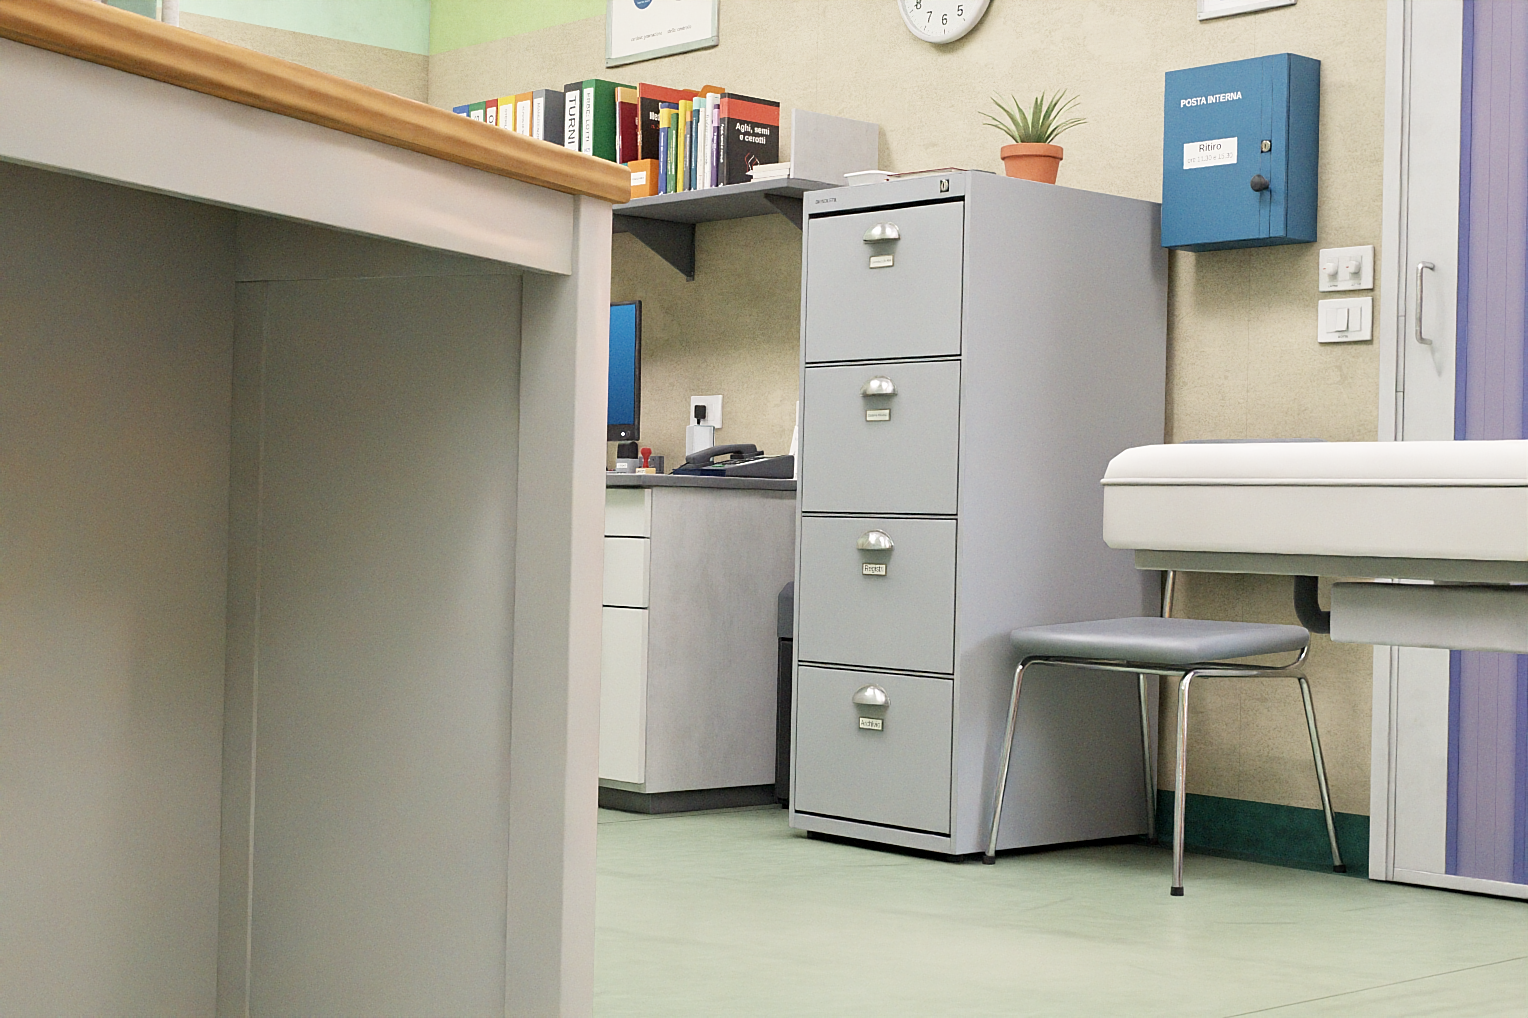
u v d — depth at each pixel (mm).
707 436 5711
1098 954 3534
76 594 1663
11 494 1603
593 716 1720
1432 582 4269
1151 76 4934
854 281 4673
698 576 5148
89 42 1204
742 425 5878
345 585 1778
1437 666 4258
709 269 5988
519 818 1702
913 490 4536
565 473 1692
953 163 5356
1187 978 3360
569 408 1691
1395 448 1450
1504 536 1383
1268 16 4715
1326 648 4575
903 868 4375
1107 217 4712
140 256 1719
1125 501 1598
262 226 1810
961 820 4439
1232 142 4635
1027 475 4557
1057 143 5124
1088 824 4687
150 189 1288
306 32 6696
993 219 4486
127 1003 1720
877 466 4611
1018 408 4538
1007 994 3214
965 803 4447
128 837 1718
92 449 1675
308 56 6699
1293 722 4628
